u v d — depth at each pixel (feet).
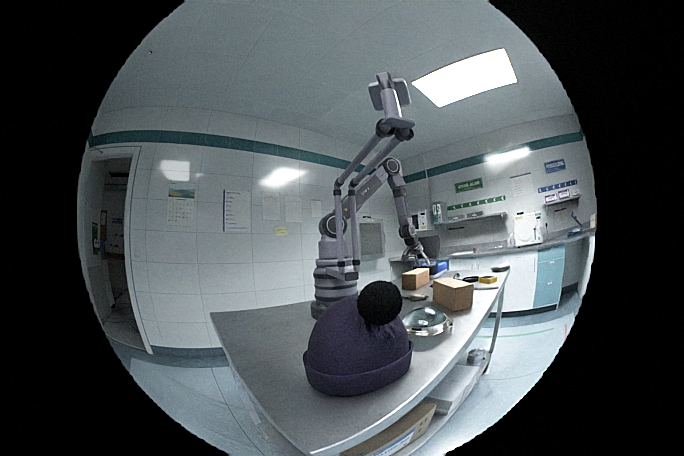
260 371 1.150
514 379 2.065
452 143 10.588
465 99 6.462
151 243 4.766
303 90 6.461
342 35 4.103
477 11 1.904
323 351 1.013
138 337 4.065
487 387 2.528
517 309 5.604
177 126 5.591
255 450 1.322
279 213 7.893
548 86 2.999
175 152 5.569
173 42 2.489
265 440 1.826
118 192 9.865
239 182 7.062
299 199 8.509
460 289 2.079
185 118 5.792
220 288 6.104
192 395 2.604
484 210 9.159
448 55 4.346
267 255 7.373
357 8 3.088
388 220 11.782
